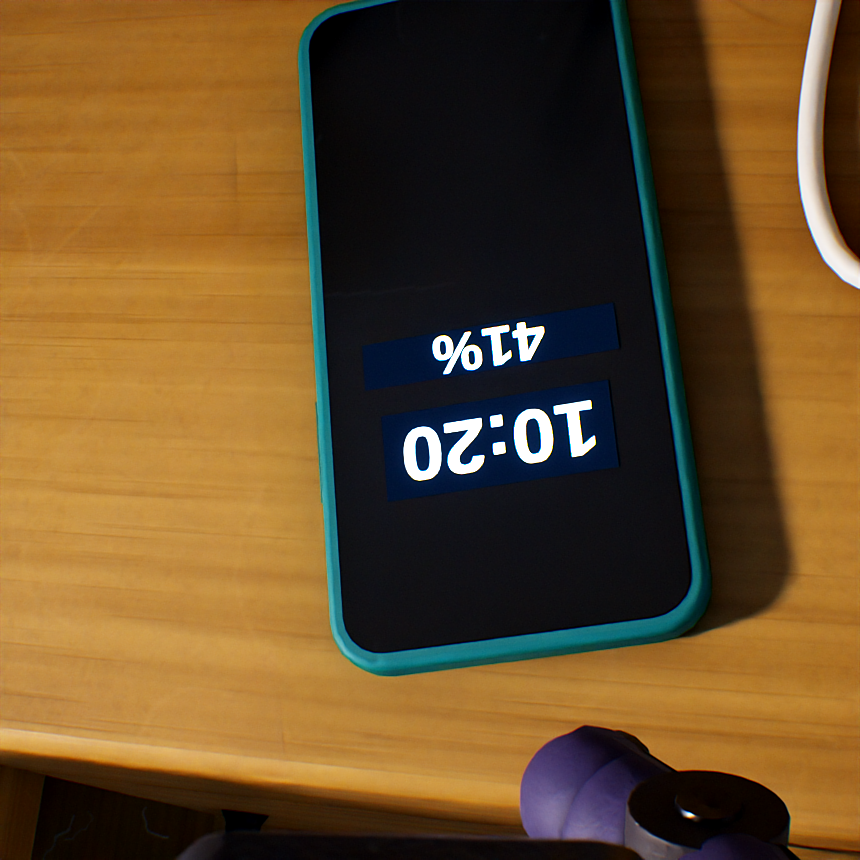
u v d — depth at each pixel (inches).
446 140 13.07
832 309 12.17
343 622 11.97
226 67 14.36
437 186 12.95
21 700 12.86
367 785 11.96
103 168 14.35
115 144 14.40
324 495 12.36
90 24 14.94
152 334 13.65
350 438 12.42
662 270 12.25
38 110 14.76
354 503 12.24
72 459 13.45
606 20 13.05
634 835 4.49
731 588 11.69
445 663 11.73
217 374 13.36
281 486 12.88
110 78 14.66
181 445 13.23
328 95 13.51
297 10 14.37
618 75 12.86
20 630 13.06
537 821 4.92
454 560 11.89
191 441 13.22
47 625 13.01
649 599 11.42
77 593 13.04
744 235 12.56
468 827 18.74
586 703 11.69
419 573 11.92
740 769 11.25
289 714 12.24
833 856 16.03
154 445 13.30
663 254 12.35
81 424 13.54
